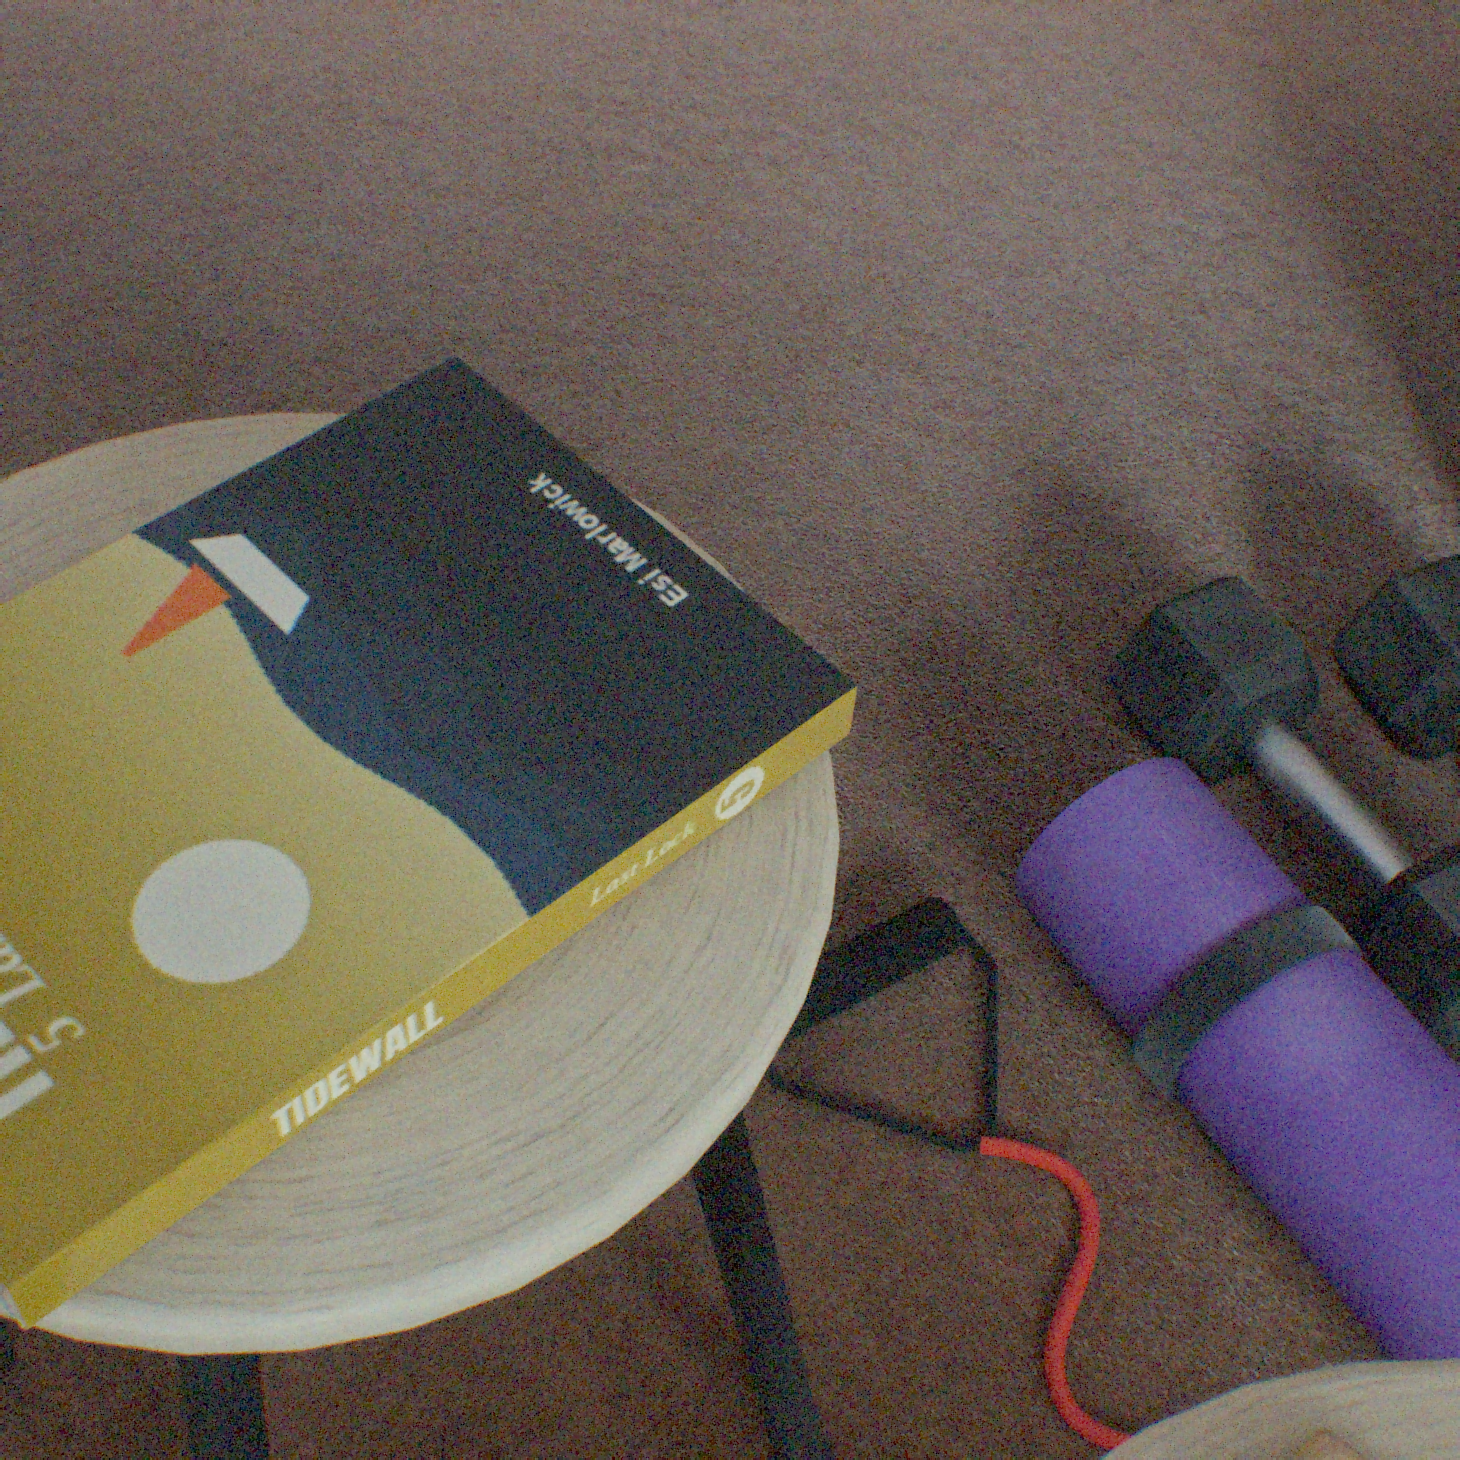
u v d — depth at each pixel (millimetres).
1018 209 1474
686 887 564
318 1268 494
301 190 1440
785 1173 1021
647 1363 960
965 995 1087
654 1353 963
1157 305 1421
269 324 1359
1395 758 1198
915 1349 971
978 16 1611
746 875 568
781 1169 1022
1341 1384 492
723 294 1402
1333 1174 939
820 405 1344
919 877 1130
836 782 1165
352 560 598
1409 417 1369
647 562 604
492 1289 507
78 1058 499
